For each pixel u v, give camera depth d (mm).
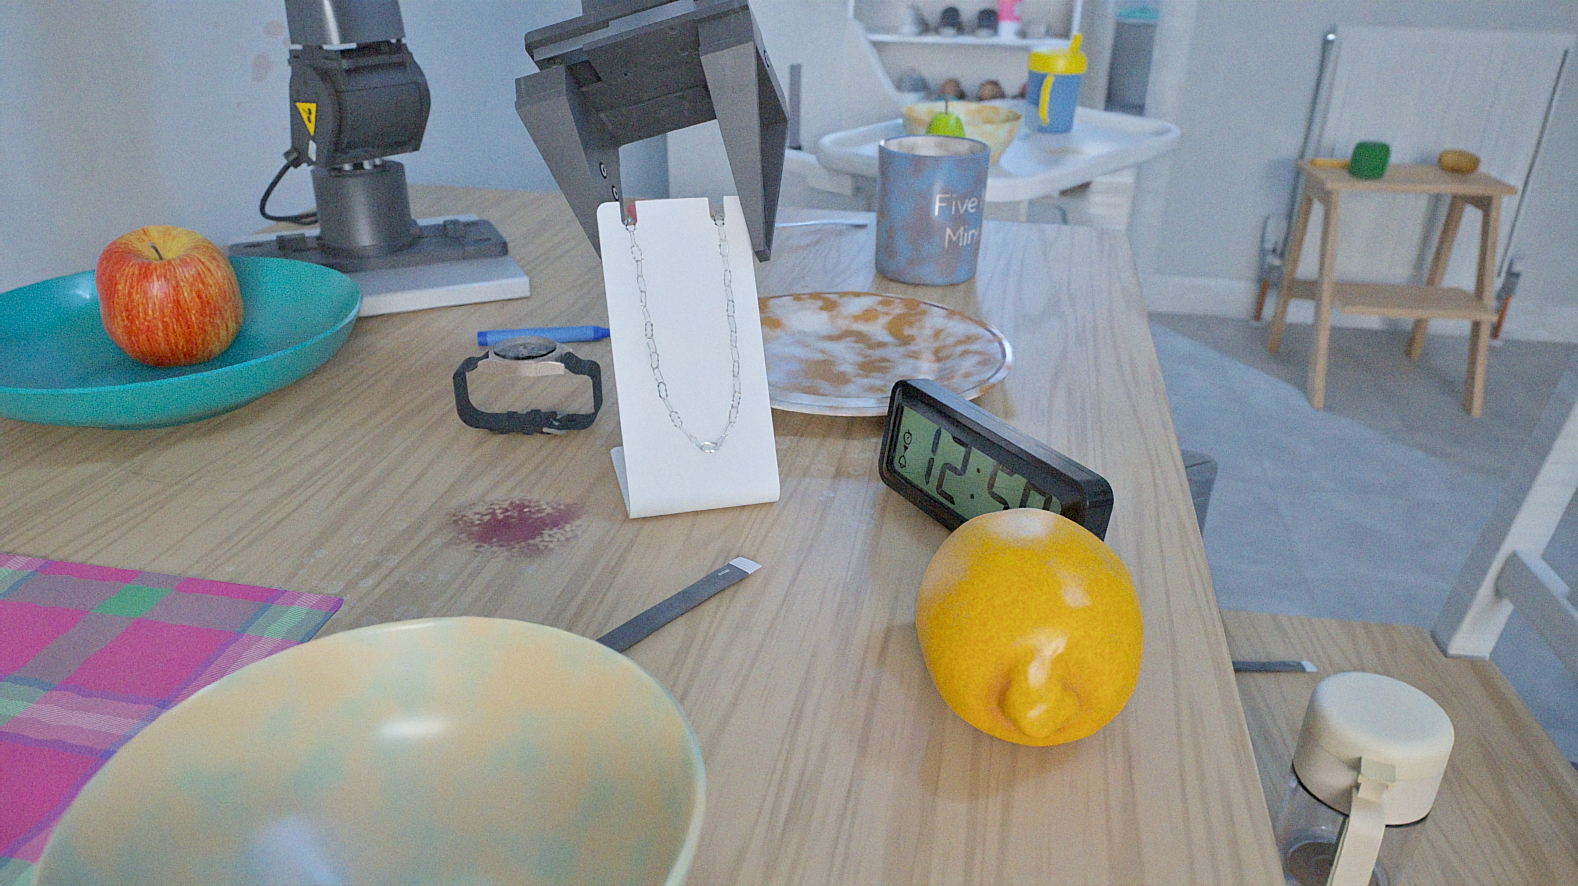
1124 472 568
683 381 519
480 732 338
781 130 549
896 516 525
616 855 307
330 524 513
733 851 341
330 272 702
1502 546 863
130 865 275
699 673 418
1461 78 2593
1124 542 507
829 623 448
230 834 304
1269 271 2882
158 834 286
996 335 693
